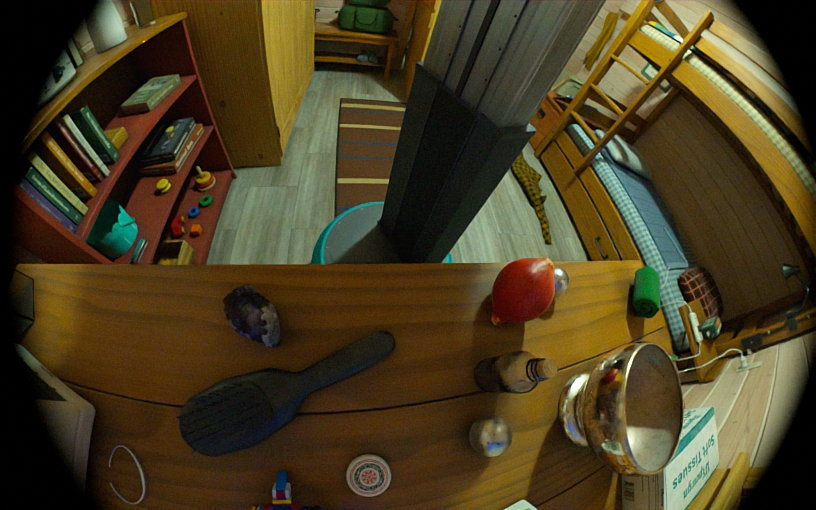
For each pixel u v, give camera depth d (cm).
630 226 130.5
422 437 20.9
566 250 163.1
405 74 221.4
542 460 21.6
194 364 18.3
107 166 40.3
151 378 16.0
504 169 52.4
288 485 15.0
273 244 114.2
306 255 116.2
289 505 13.3
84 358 13.3
